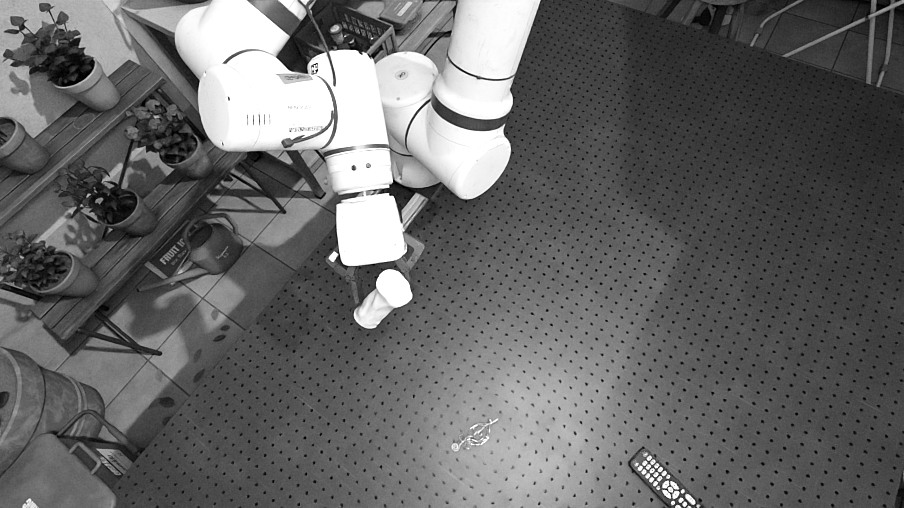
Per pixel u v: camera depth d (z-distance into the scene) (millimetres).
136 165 1788
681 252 1022
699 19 2355
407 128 897
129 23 1529
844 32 2259
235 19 553
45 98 1428
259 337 1025
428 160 888
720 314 954
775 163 1101
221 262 1923
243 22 556
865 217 1019
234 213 2113
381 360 976
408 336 994
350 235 650
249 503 877
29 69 1359
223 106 479
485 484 854
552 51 1335
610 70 1281
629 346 942
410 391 942
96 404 1717
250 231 2061
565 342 957
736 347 921
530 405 909
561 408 901
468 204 1129
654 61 1281
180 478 908
